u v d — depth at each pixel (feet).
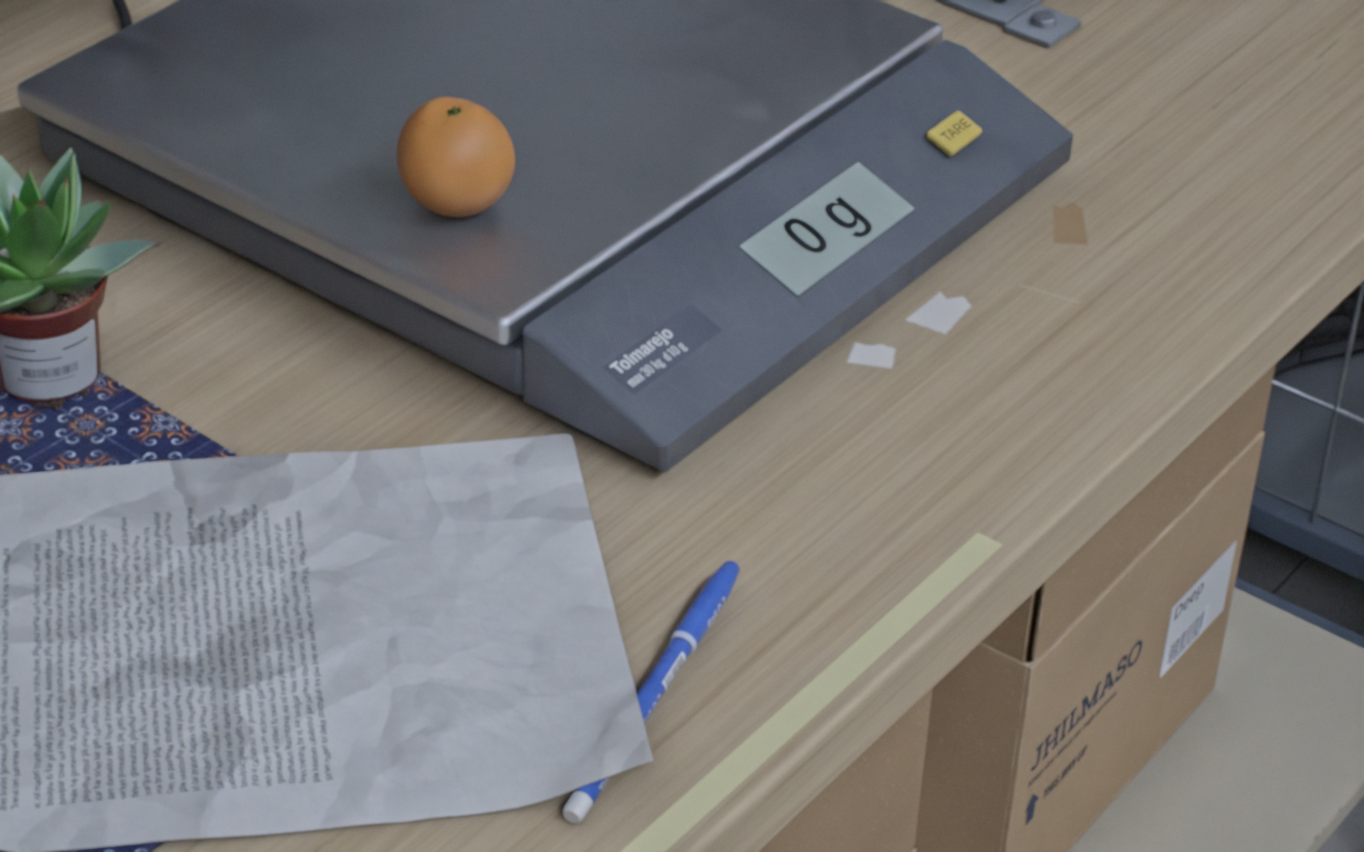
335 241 3.997
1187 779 6.645
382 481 3.818
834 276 4.086
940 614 3.643
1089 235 4.352
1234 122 4.631
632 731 3.397
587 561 3.702
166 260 4.229
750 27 4.501
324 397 3.972
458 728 3.444
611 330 3.887
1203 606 6.553
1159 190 4.460
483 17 4.503
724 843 3.356
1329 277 4.322
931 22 4.531
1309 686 6.913
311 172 4.129
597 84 4.348
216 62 4.370
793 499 3.821
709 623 3.574
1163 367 4.084
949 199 4.264
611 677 3.514
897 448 3.916
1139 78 4.734
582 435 3.919
